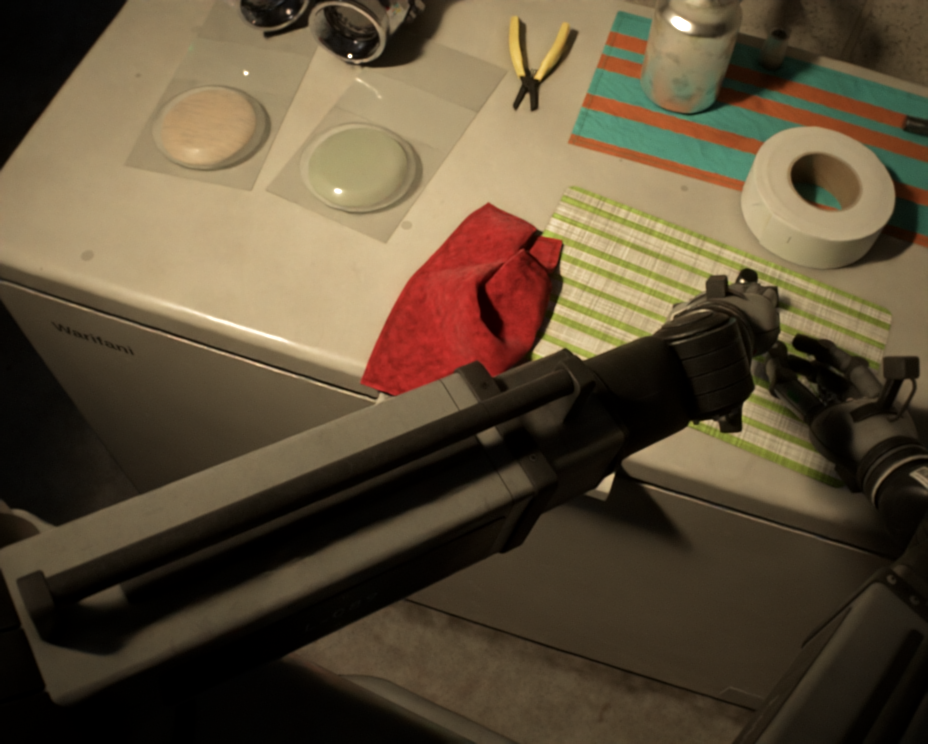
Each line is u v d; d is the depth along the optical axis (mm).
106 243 1007
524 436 532
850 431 753
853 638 523
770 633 1238
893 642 531
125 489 1776
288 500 452
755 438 930
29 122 2195
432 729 568
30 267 994
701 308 672
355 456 472
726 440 928
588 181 1075
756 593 1132
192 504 469
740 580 1112
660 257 1028
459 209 1048
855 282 1027
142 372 1146
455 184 1064
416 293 988
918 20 1213
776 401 951
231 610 444
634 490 990
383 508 492
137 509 461
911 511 694
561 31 1163
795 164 1042
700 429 932
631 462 929
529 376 568
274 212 1035
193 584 447
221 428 1223
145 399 1224
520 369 570
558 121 1116
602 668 1660
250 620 445
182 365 1087
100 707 425
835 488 910
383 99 1121
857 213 1003
